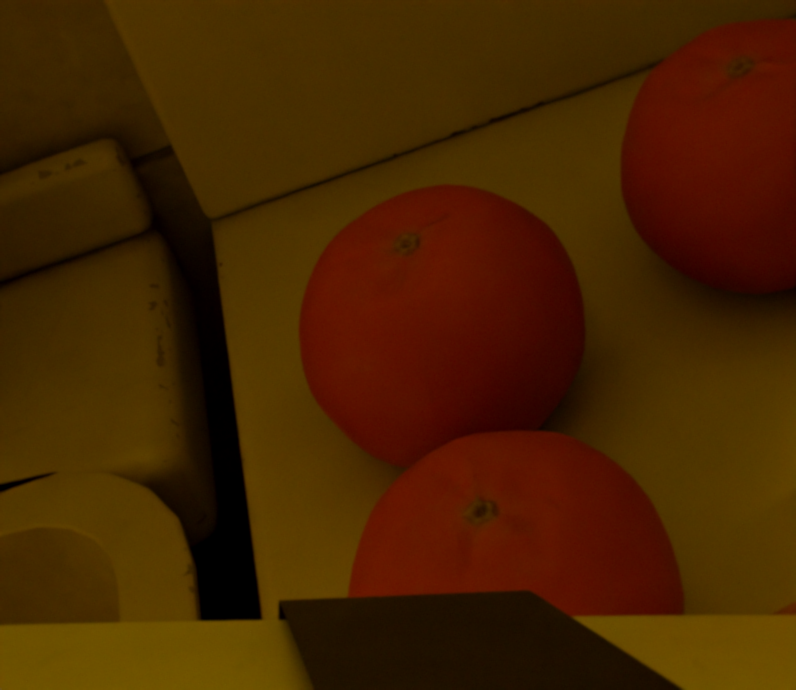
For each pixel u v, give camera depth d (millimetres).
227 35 483
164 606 423
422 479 353
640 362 432
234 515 619
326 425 449
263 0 479
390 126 508
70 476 464
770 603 373
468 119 511
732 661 86
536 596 99
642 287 450
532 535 338
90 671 86
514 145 504
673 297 444
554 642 83
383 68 497
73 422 478
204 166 508
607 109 503
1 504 464
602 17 497
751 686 81
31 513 458
